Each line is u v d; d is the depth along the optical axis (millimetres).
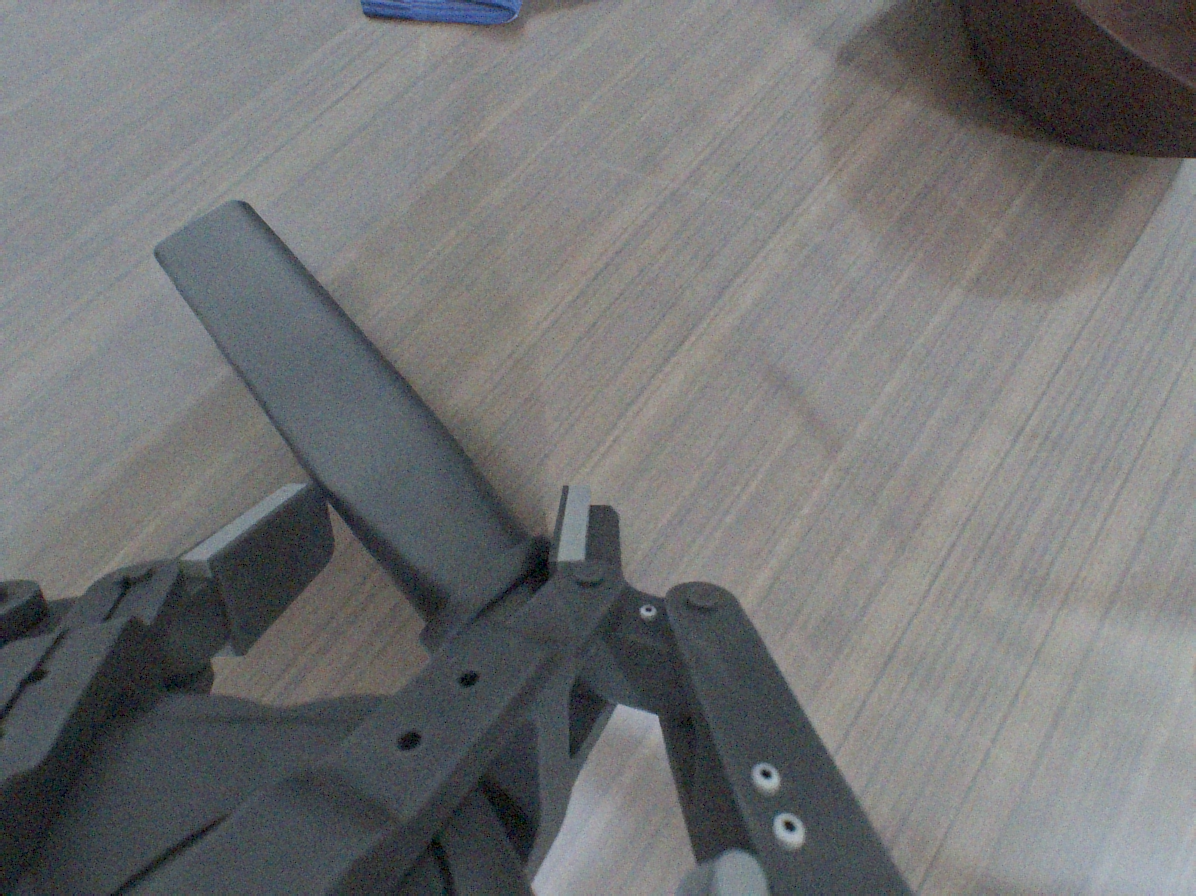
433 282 162
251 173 163
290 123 169
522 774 69
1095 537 165
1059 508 166
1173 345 185
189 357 149
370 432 129
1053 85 169
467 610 106
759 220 179
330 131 170
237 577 99
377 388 132
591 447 155
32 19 168
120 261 153
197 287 141
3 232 151
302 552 121
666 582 148
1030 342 179
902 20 206
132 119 163
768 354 168
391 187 167
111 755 57
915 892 137
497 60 182
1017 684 152
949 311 178
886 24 205
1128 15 218
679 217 176
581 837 132
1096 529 166
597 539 109
